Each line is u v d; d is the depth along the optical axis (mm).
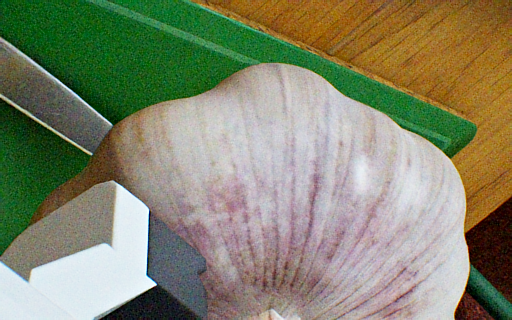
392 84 403
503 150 476
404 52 398
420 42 398
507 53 426
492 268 871
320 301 173
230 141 171
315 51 371
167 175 169
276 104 174
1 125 327
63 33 313
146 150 172
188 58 342
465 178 479
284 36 361
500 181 494
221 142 171
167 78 344
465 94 434
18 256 158
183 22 330
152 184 170
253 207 169
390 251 174
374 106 401
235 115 174
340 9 367
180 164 169
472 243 884
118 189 155
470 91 434
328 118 175
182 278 153
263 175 170
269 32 354
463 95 433
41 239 158
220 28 339
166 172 170
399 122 415
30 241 159
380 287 175
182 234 168
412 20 387
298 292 172
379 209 172
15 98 317
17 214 358
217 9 337
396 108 408
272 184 170
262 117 173
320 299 173
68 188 182
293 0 354
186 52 340
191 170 169
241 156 171
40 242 157
